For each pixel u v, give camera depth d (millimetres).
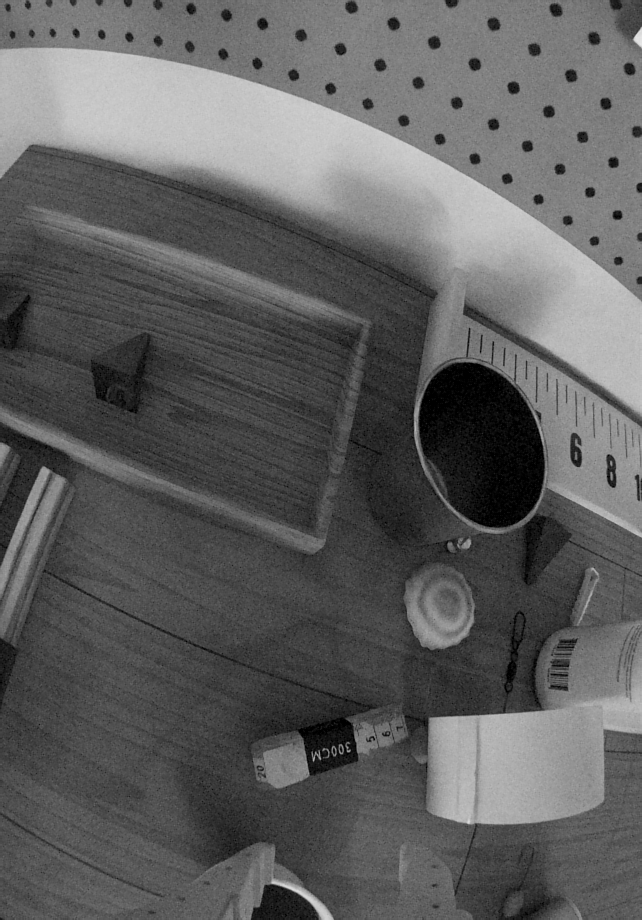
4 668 182
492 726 174
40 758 192
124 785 200
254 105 261
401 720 229
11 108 282
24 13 176
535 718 166
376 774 234
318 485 275
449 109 205
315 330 308
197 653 235
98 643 222
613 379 360
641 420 387
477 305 359
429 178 273
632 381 350
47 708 203
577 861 233
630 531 335
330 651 252
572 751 156
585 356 354
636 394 361
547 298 320
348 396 268
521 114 190
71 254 286
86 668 216
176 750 214
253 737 227
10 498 232
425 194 286
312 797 222
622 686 186
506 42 158
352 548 275
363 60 196
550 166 208
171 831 198
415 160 265
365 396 310
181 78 251
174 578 244
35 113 288
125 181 326
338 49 194
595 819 248
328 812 221
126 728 211
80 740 202
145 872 185
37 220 267
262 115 267
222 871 80
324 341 310
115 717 212
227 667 236
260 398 285
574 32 136
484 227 290
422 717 251
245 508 232
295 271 331
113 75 252
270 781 197
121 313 281
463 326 341
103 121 293
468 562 290
